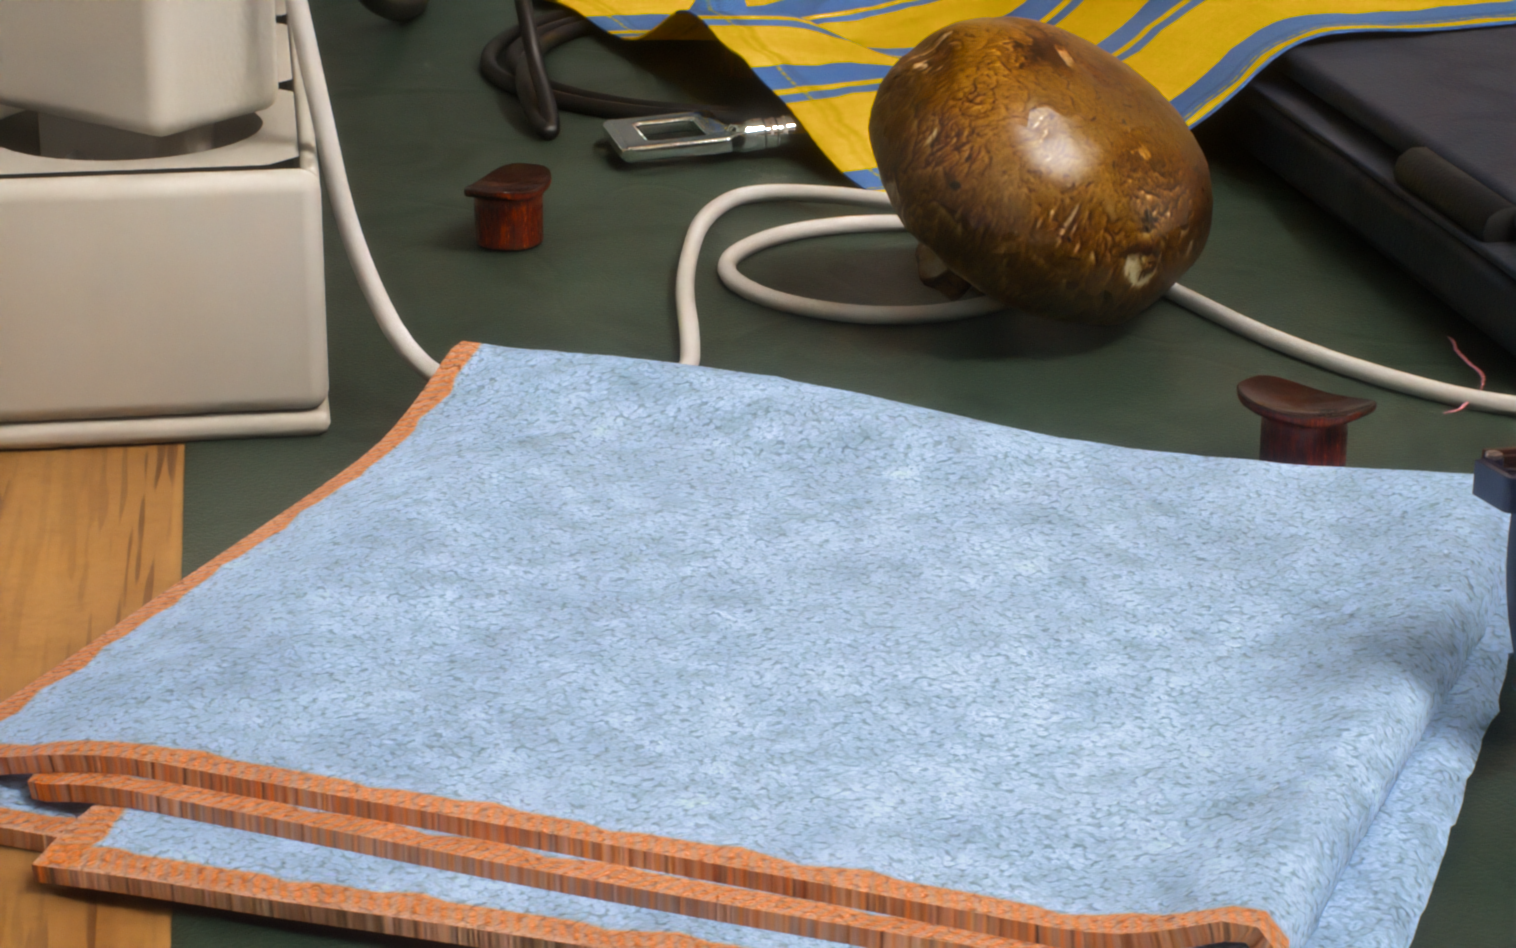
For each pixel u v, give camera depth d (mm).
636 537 434
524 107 674
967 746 372
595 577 420
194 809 364
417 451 471
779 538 433
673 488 451
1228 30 661
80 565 449
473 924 342
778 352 536
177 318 488
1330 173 600
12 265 482
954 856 347
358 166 647
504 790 362
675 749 372
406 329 547
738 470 458
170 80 486
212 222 484
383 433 499
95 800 369
